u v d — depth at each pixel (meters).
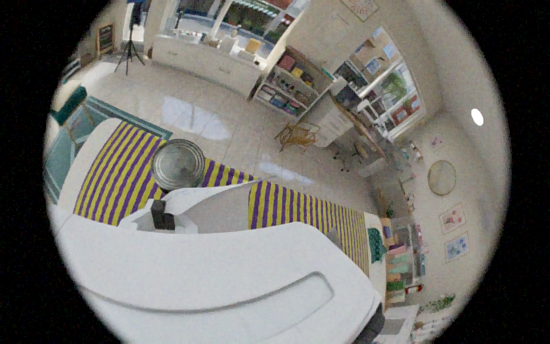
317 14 0.888
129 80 0.733
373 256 0.420
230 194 0.243
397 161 2.315
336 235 0.353
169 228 0.069
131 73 0.765
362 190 2.449
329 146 2.453
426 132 1.753
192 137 1.032
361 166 2.524
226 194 0.234
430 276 0.673
